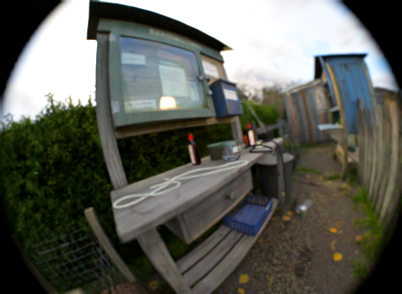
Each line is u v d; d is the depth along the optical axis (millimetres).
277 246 769
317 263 468
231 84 991
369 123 564
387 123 303
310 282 375
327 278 332
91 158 750
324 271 387
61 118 557
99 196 750
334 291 230
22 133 328
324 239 609
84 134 651
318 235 676
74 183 601
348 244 434
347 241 461
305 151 2999
